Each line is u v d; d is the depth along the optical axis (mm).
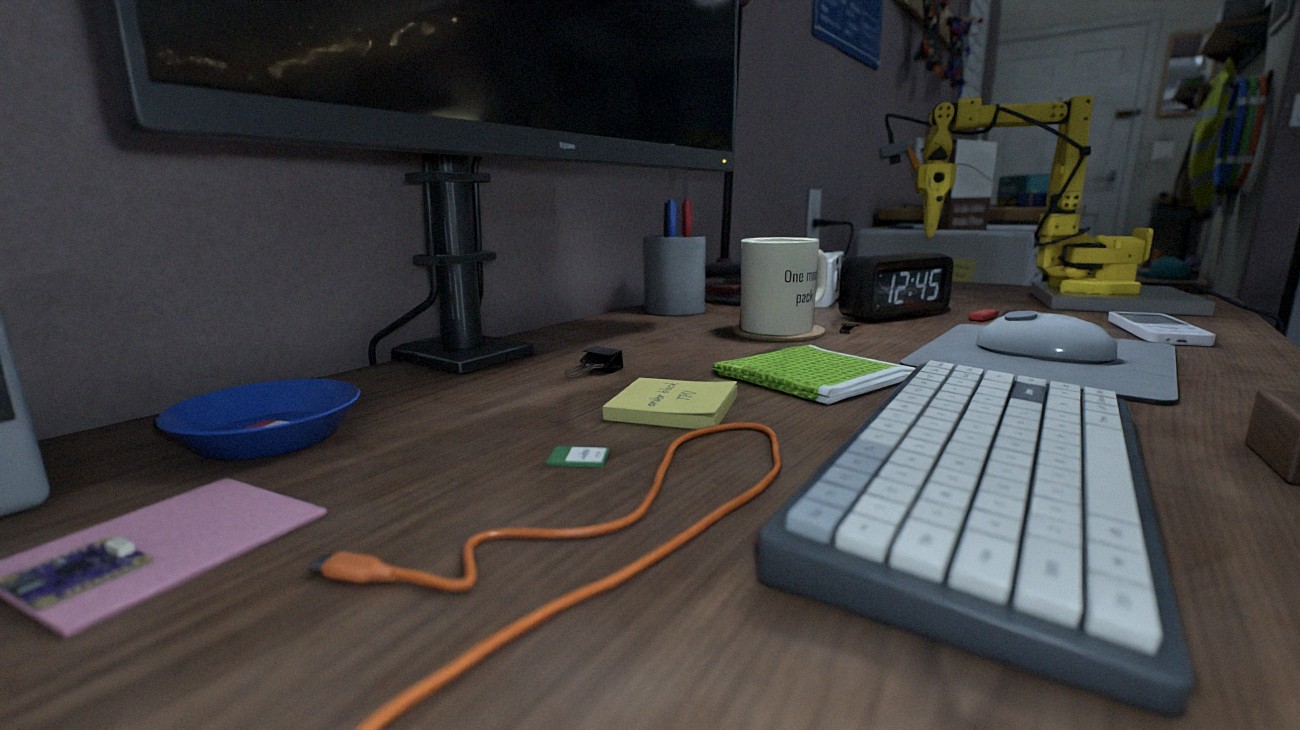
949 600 201
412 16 362
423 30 369
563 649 206
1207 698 182
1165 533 272
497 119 422
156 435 405
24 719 179
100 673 197
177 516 291
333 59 330
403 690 189
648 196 917
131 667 199
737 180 1126
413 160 604
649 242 805
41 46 388
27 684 193
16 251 391
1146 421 409
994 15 2855
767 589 236
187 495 313
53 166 400
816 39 1317
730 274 887
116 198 427
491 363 568
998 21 2954
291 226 522
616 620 220
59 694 188
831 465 295
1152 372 509
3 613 227
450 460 360
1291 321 2562
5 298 390
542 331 725
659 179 934
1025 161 4855
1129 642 184
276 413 433
